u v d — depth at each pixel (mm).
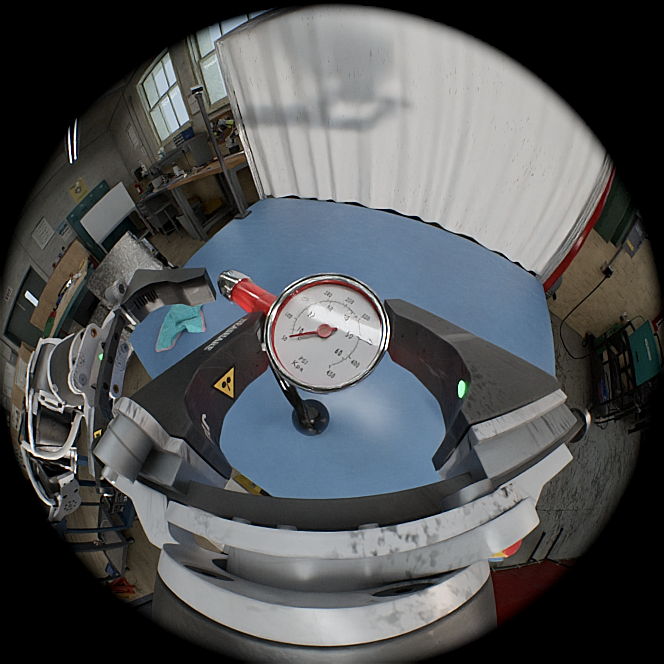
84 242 1619
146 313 115
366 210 628
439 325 70
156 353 433
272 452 310
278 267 517
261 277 506
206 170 970
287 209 686
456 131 263
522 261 456
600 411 485
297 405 270
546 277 393
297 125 424
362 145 432
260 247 575
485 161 288
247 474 292
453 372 57
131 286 99
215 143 394
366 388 350
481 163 299
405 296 434
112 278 779
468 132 238
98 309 919
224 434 329
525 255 432
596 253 414
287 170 643
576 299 815
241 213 698
